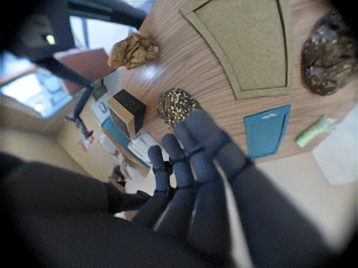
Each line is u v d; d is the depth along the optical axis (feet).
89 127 3.294
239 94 0.299
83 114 2.543
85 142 2.769
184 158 0.196
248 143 0.497
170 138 0.201
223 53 0.171
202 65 0.279
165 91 0.487
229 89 0.323
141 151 0.900
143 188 1.644
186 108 0.424
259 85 0.194
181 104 0.414
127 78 0.448
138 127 0.824
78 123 0.454
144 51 0.177
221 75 0.284
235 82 0.263
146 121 0.852
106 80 3.206
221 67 0.247
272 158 0.445
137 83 0.481
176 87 0.440
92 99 3.281
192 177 0.174
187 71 0.335
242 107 0.356
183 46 0.207
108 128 1.341
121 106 0.502
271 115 0.238
